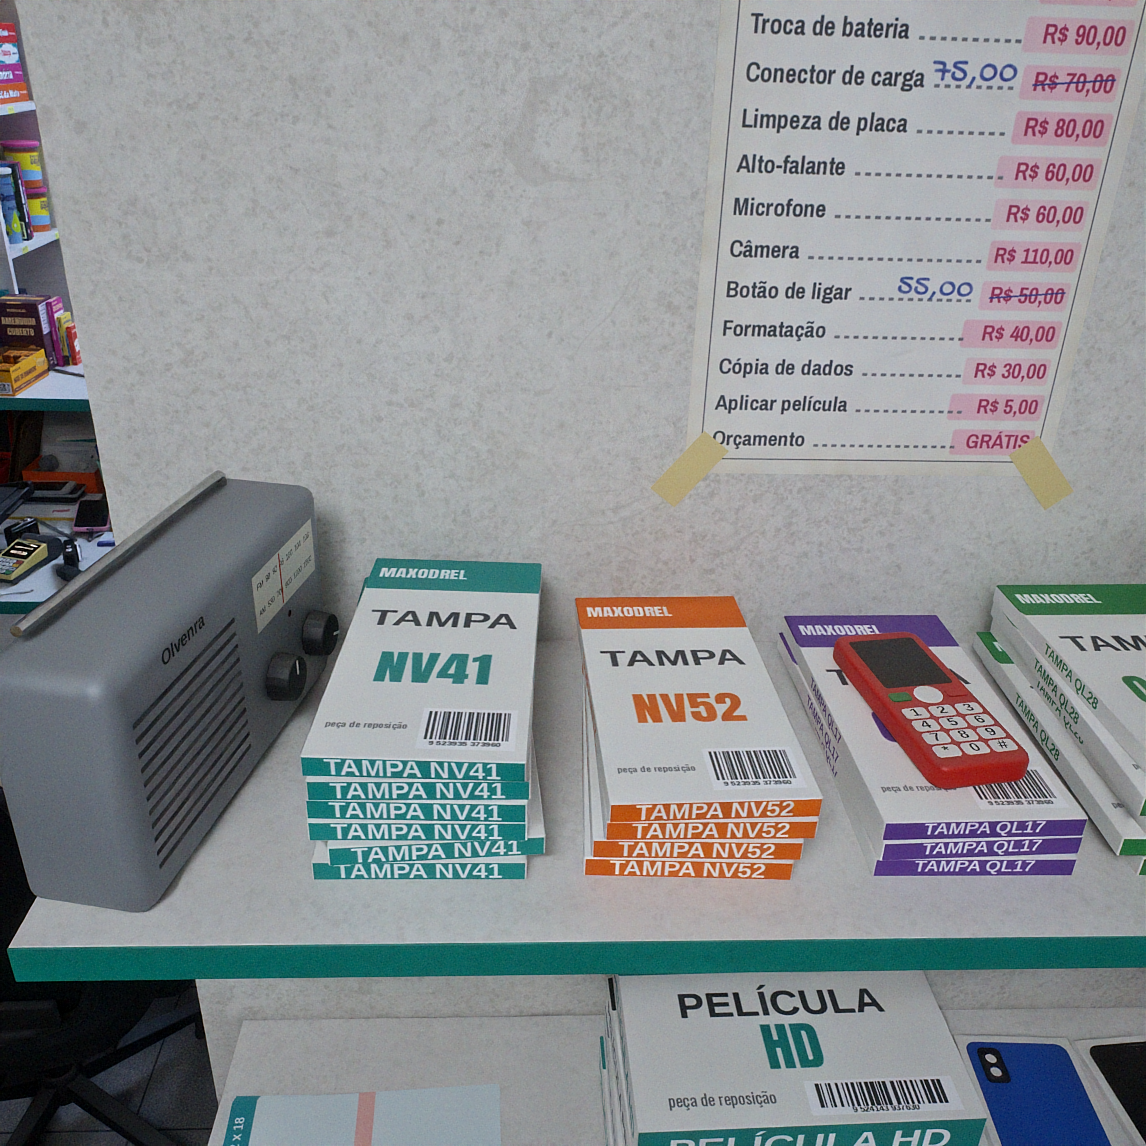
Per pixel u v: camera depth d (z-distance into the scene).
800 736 0.563
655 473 0.597
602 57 0.499
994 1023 0.801
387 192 0.522
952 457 0.601
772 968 0.442
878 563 0.631
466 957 0.430
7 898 1.466
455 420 0.577
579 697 0.588
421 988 0.775
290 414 0.571
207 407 0.567
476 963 0.432
